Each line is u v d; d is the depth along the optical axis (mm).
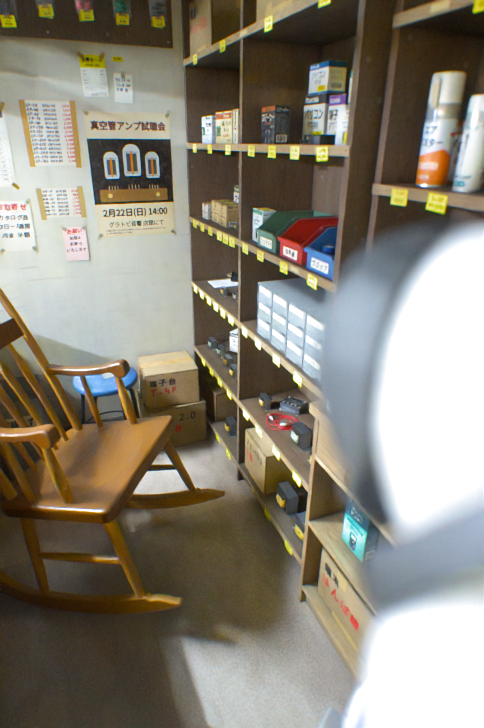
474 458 128
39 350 1718
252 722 1276
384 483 156
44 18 1739
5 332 1641
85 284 2202
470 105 858
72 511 1343
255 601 1616
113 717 1284
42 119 1873
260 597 1631
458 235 160
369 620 1269
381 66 990
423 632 128
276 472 1926
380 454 155
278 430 1794
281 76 1527
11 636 1492
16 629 1513
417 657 125
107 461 1569
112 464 1540
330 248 1274
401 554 140
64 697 1329
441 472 137
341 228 1120
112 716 1286
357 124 1023
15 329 1670
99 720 1277
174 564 1755
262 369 1982
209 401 2510
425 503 145
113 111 1958
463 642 120
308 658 1438
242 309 1827
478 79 1038
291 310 1470
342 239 1128
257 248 1574
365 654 1319
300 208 1746
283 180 1676
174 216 2233
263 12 1333
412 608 137
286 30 1332
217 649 1461
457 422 131
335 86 1411
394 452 149
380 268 160
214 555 1795
